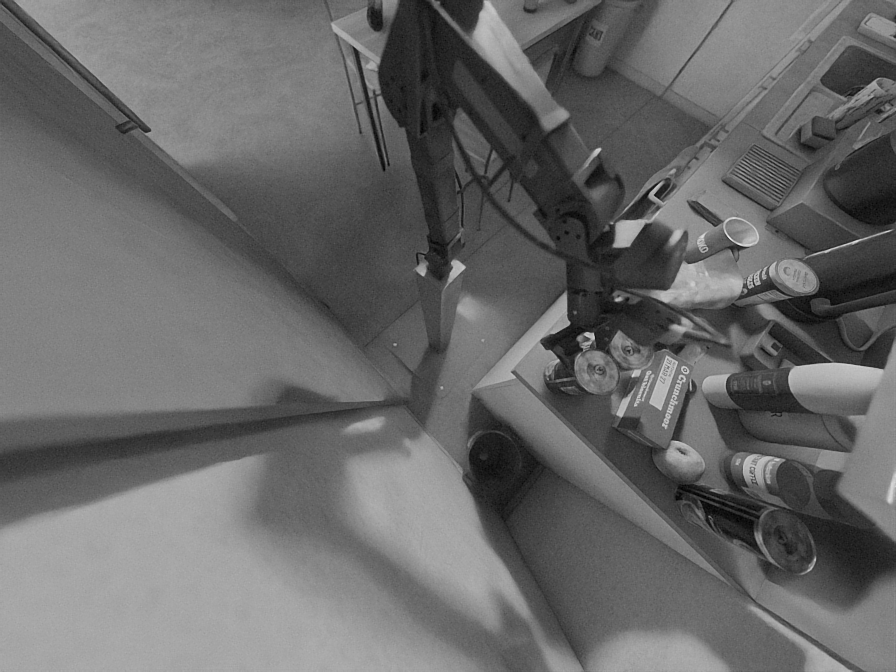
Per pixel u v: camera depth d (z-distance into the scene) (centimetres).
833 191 57.6
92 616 10.2
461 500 76.4
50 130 29.4
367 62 147.3
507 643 34.8
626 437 47.0
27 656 8.6
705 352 52.6
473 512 77.2
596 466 54.4
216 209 87.9
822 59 88.5
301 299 89.6
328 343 68.4
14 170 19.3
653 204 72.8
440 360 139.5
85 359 12.8
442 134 30.0
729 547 42.3
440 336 102.2
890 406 17.3
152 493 14.9
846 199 56.1
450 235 44.6
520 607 49.0
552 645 47.5
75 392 11.4
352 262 157.5
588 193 21.9
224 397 19.1
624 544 63.9
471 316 149.6
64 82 51.2
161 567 12.9
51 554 10.5
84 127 40.1
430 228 44.3
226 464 20.4
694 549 44.6
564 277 160.4
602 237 25.9
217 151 180.7
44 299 13.5
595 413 48.1
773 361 52.6
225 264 45.9
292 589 17.2
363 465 40.4
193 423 17.0
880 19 95.5
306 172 178.2
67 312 14.0
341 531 25.2
